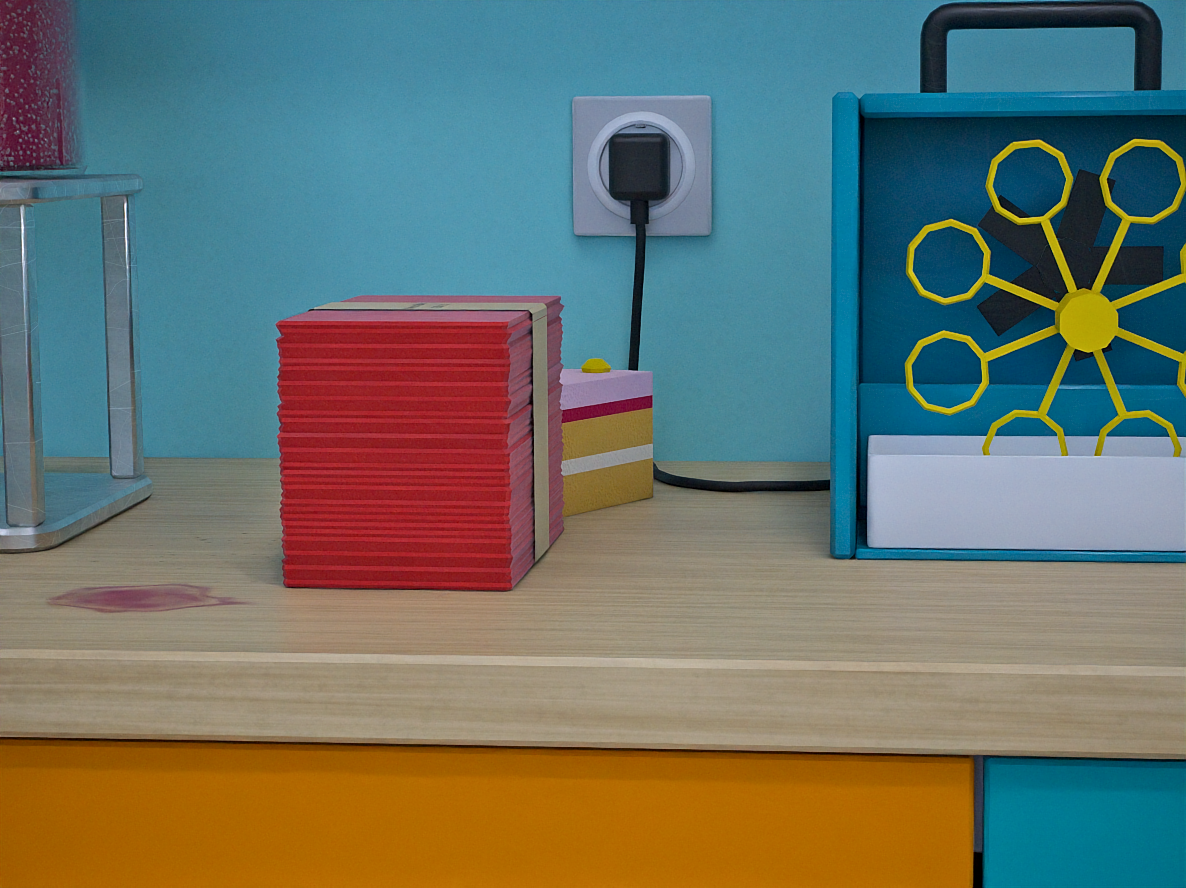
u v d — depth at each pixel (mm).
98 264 1581
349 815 1025
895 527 1199
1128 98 1247
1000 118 1373
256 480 1482
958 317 1389
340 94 1551
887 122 1379
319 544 1133
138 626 1056
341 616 1074
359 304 1210
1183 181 1199
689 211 1525
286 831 1029
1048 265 1327
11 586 1150
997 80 1507
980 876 1509
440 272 1559
